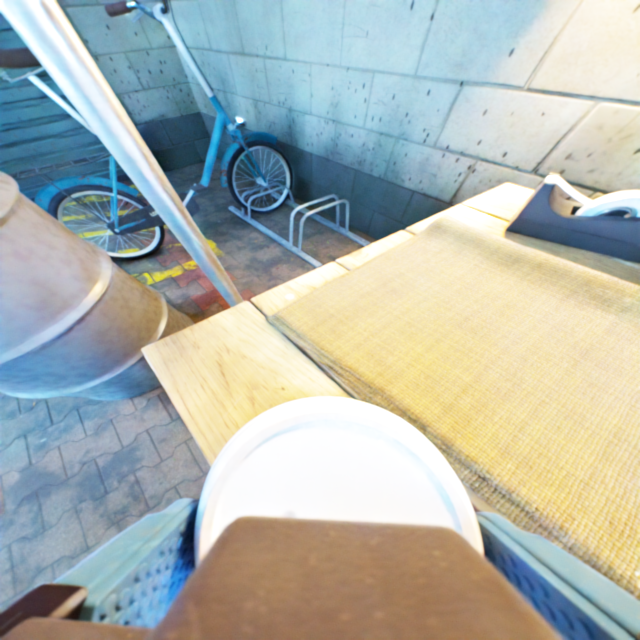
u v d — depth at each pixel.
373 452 0.072
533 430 0.159
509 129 0.726
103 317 0.609
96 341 0.617
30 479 0.801
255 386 0.190
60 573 0.665
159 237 1.420
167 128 1.956
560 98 0.619
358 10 0.793
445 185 0.971
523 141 0.721
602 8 0.501
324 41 0.933
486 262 0.252
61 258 0.506
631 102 0.552
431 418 0.164
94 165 1.934
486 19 0.618
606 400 0.169
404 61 0.796
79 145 1.809
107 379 0.719
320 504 0.066
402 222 1.253
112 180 1.106
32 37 0.158
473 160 0.846
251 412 0.178
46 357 0.545
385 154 1.066
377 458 0.071
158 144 2.010
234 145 1.265
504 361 0.189
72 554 0.687
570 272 0.224
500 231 0.294
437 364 0.189
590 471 0.145
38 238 0.466
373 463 0.071
